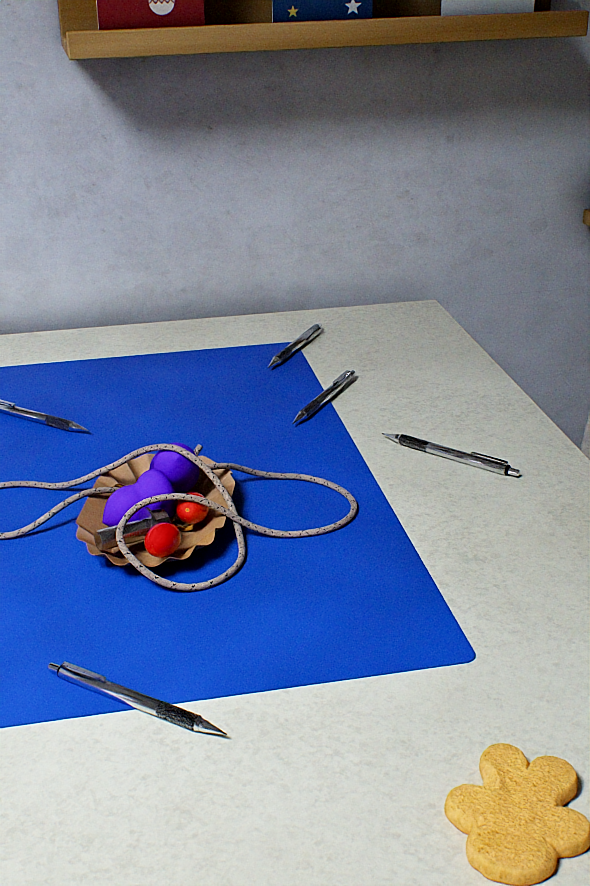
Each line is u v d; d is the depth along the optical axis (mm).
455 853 612
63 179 1273
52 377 1193
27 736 699
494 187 1403
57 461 1022
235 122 1292
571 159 1412
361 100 1317
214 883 596
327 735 697
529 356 1518
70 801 650
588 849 614
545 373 1535
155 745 691
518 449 1036
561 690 732
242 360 1228
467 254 1433
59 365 1222
